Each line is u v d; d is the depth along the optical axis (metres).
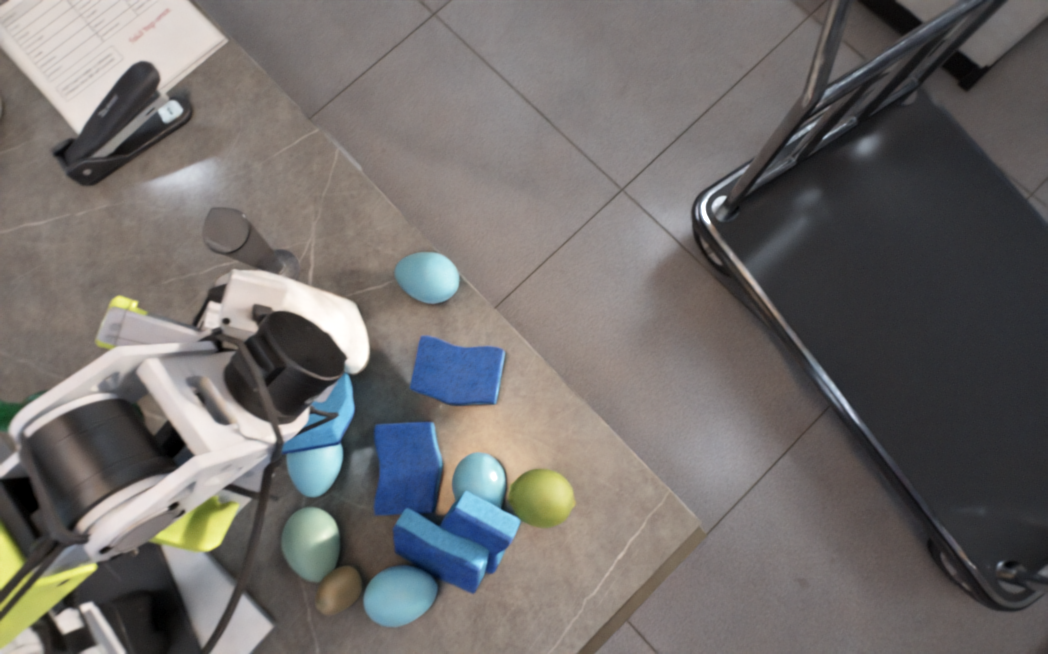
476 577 0.608
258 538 0.360
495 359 0.692
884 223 1.382
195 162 0.782
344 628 0.666
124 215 0.770
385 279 0.743
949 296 1.345
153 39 0.817
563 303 1.668
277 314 0.365
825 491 1.550
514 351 0.721
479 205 1.732
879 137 1.424
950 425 1.290
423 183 1.750
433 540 0.619
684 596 1.511
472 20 1.851
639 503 0.683
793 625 1.491
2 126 0.800
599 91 1.792
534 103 1.790
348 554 0.681
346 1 1.878
